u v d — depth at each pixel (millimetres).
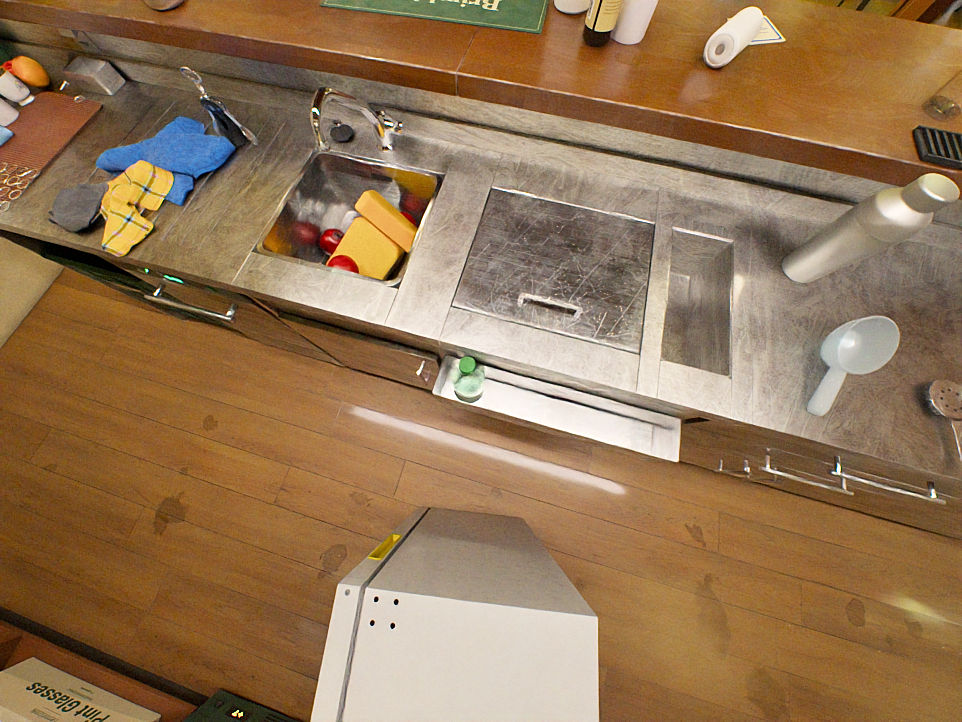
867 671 1143
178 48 757
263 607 1218
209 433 1433
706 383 585
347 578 546
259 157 769
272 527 1308
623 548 1281
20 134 801
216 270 668
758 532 1296
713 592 1229
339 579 1248
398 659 488
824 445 558
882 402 572
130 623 1199
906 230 483
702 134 573
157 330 1600
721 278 691
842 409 568
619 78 587
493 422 1446
